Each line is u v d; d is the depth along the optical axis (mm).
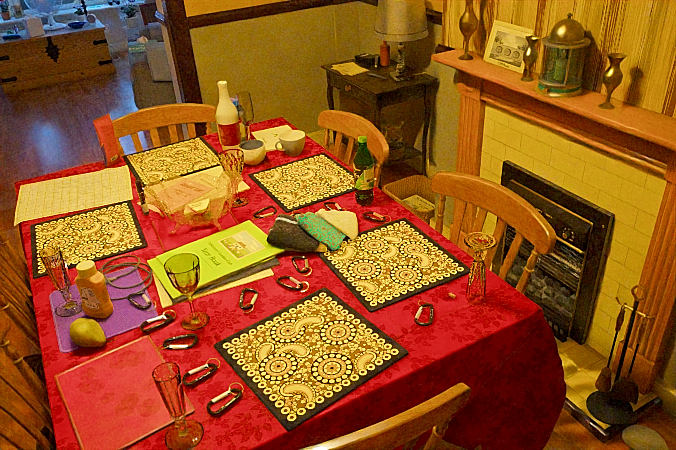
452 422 1606
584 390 2066
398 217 1782
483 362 1358
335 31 3739
